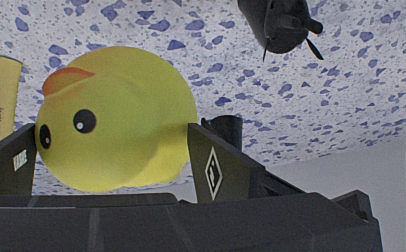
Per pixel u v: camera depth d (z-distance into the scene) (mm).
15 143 97
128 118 113
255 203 63
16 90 381
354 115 530
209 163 116
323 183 665
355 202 243
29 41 313
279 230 52
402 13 314
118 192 799
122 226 50
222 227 52
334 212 59
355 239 54
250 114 499
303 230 52
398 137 641
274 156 664
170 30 327
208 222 54
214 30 333
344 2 302
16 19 283
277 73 409
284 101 472
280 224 54
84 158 110
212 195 113
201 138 127
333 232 51
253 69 398
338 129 575
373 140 640
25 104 418
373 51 376
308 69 405
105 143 110
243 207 61
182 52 360
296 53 375
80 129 108
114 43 336
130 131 113
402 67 409
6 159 88
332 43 361
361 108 509
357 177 646
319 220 56
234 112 490
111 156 112
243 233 50
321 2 303
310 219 56
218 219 55
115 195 71
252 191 84
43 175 663
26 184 110
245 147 610
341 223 54
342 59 389
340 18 323
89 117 108
